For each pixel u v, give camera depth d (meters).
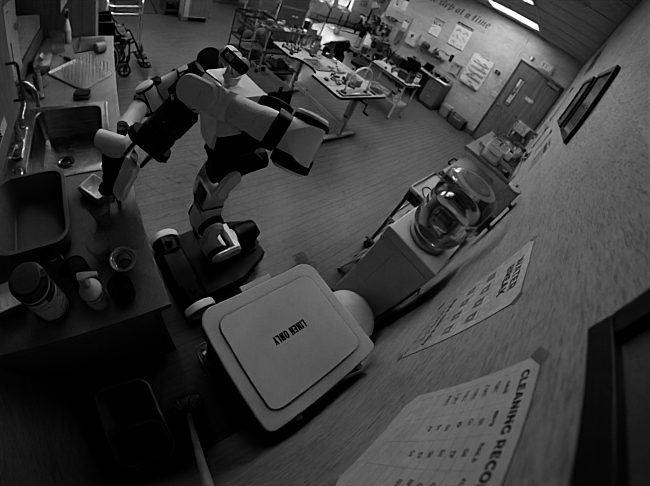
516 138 4.171
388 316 1.595
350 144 3.592
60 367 0.511
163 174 2.073
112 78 1.399
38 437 0.288
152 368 1.000
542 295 0.317
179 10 5.273
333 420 0.462
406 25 6.823
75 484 0.280
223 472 0.396
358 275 1.368
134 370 0.945
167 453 0.578
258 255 1.685
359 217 2.564
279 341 0.684
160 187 1.962
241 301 0.752
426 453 0.181
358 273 1.366
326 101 4.396
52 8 0.865
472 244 1.418
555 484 0.061
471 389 0.251
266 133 0.505
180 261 1.411
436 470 0.145
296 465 0.309
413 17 6.644
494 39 5.253
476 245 1.273
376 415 0.366
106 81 1.354
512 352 0.258
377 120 4.551
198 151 2.452
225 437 0.812
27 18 1.052
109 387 0.692
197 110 0.558
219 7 7.149
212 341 0.619
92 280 0.525
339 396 0.629
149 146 0.558
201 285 1.354
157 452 0.581
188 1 5.003
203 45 4.494
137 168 0.582
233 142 0.898
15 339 0.348
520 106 5.079
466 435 0.171
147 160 0.585
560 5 2.251
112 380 0.846
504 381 0.214
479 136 5.887
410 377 0.442
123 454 0.509
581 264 0.279
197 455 0.365
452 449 0.163
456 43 5.939
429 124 5.434
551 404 0.129
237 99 0.530
